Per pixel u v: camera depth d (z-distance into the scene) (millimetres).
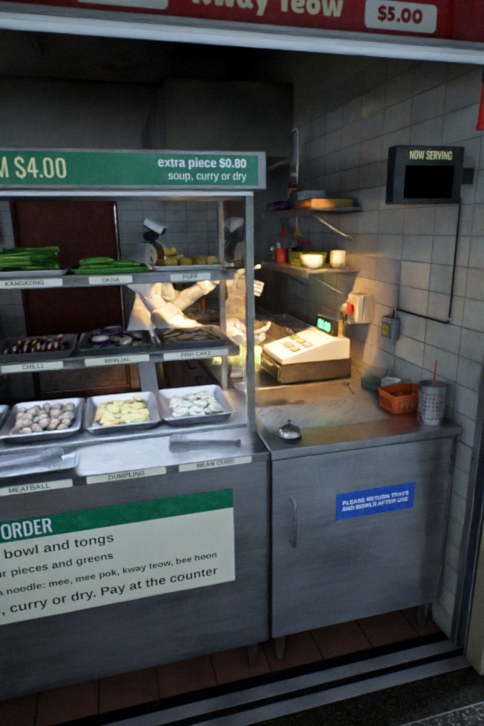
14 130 4124
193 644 1672
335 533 1705
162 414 1837
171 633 1638
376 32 1255
